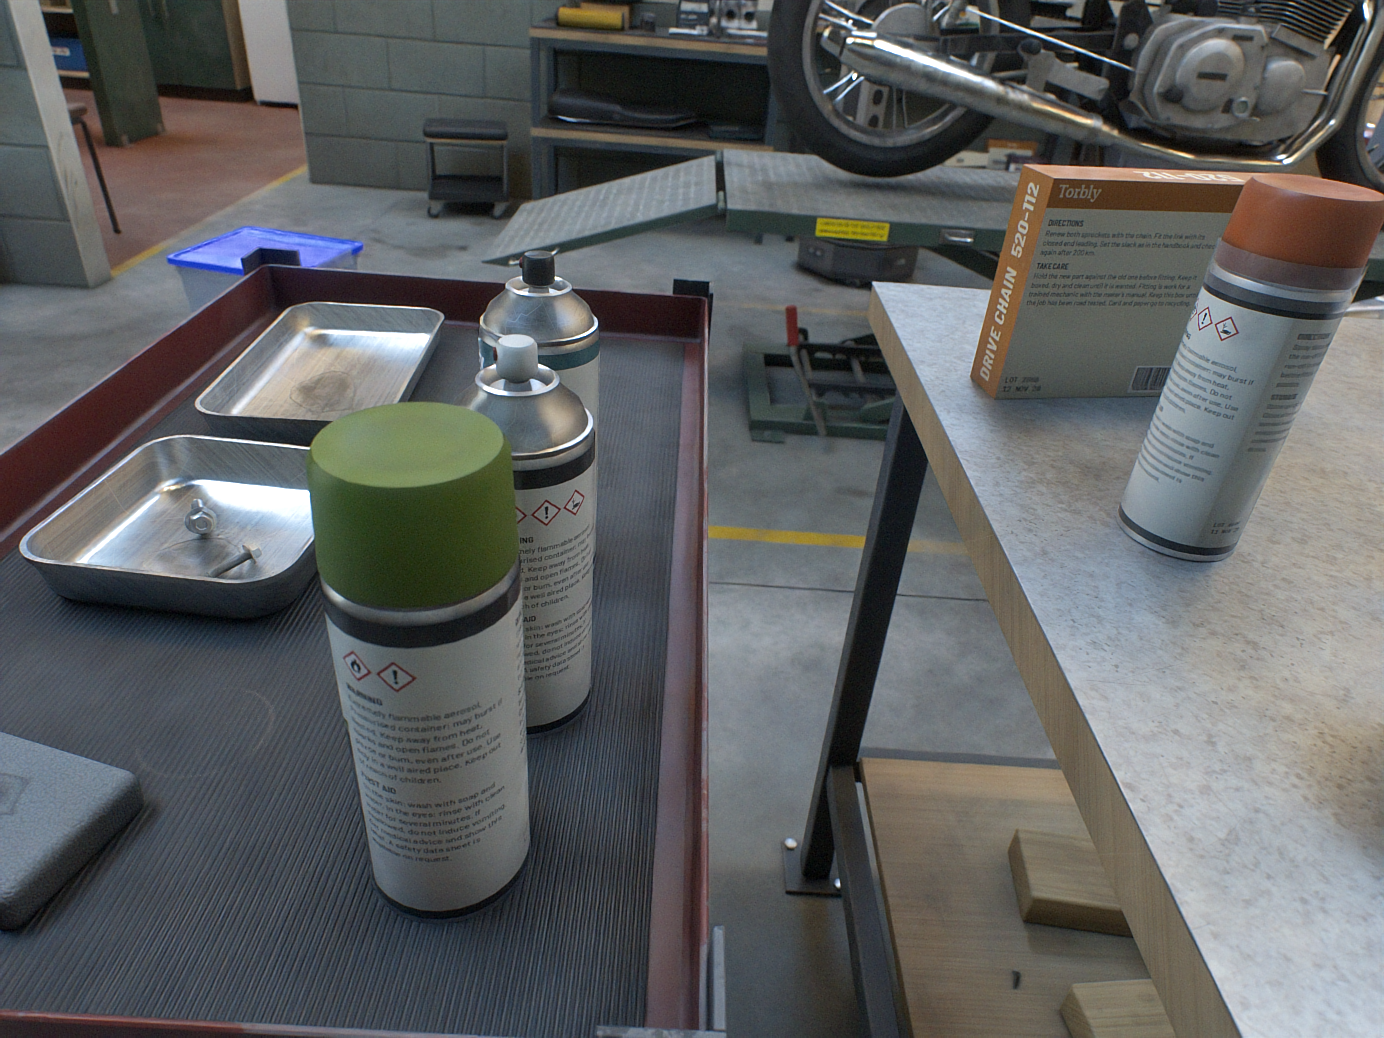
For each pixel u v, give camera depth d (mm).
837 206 2243
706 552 514
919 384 716
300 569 509
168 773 410
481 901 359
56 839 355
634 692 476
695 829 393
